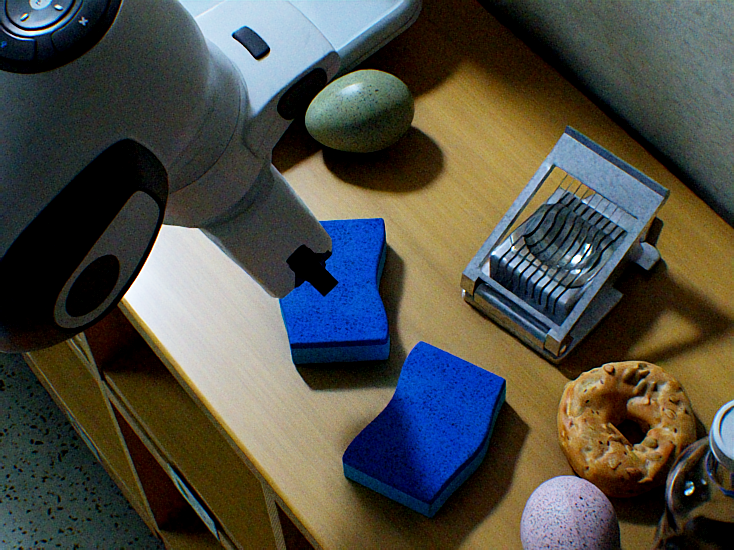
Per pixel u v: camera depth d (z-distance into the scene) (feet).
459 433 3.219
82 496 6.221
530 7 3.905
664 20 3.431
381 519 3.216
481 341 3.446
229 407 3.386
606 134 3.755
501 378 3.288
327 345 3.370
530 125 3.783
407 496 3.175
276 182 2.671
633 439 3.287
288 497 3.256
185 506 5.748
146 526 6.133
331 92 3.649
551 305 3.364
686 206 3.622
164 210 2.310
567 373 3.387
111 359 4.812
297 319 3.398
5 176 2.130
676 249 3.555
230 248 2.692
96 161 2.179
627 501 3.206
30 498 6.227
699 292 3.486
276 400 3.390
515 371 3.398
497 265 3.421
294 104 2.566
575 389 3.261
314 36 2.554
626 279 3.516
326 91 3.663
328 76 2.583
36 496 6.231
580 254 3.449
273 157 3.769
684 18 3.360
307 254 2.867
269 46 2.544
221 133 2.425
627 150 3.724
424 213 3.650
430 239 3.608
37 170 2.134
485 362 3.415
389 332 3.472
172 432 4.668
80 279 2.214
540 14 3.883
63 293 2.196
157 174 2.284
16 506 6.209
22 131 2.113
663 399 3.233
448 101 3.839
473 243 3.595
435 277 3.548
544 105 3.816
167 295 3.560
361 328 3.376
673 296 3.484
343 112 3.620
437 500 3.167
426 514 3.197
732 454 2.627
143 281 3.585
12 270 2.146
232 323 3.508
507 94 3.842
